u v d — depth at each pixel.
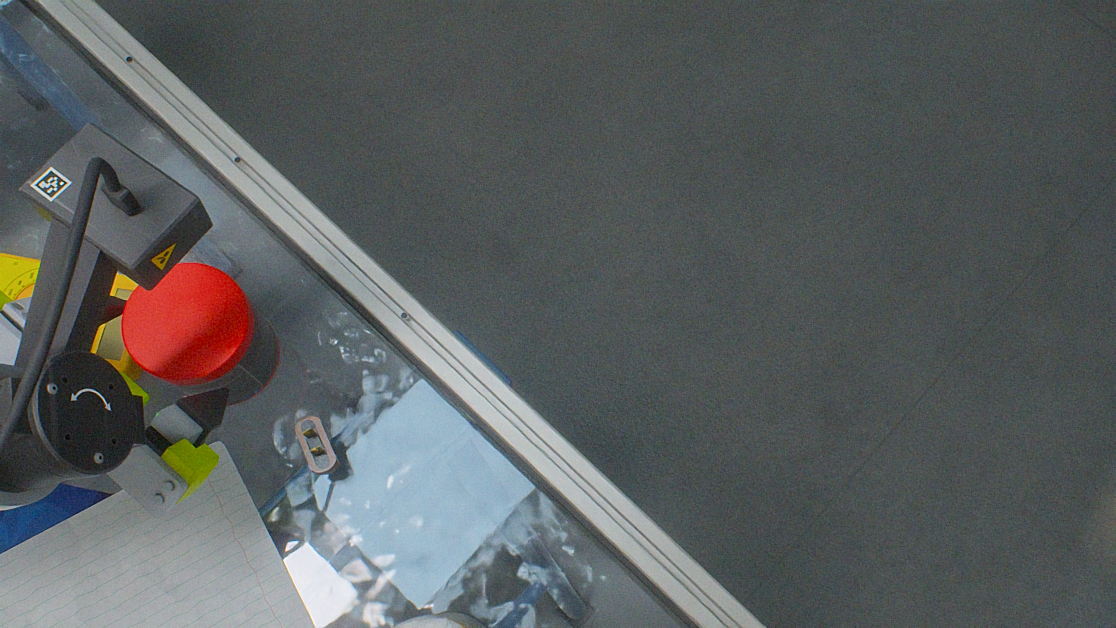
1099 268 1.598
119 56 0.760
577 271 1.562
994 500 1.492
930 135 1.649
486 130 1.620
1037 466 1.508
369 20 1.665
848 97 1.662
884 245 1.594
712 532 1.462
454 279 1.550
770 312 1.556
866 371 1.537
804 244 1.589
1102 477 1.508
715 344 1.539
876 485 1.491
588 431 1.494
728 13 1.696
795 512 1.475
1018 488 1.498
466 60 1.653
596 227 1.583
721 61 1.671
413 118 1.621
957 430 1.518
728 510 1.472
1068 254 1.602
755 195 1.609
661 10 1.693
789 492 1.482
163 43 1.637
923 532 1.475
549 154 1.613
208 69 1.629
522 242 1.571
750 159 1.625
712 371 1.527
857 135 1.644
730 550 1.456
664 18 1.689
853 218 1.605
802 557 1.458
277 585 0.672
